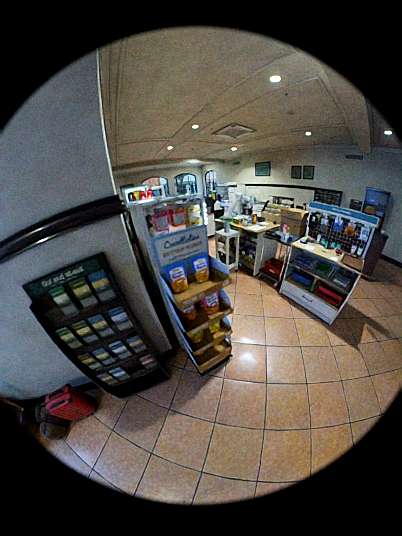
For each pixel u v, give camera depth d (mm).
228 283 892
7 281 428
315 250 1457
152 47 437
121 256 793
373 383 610
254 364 1274
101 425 744
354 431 373
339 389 759
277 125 2255
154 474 441
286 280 1948
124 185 7115
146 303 1022
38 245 502
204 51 546
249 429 740
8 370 481
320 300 1497
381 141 1151
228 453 591
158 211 806
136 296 954
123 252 790
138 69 675
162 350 1362
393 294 1362
